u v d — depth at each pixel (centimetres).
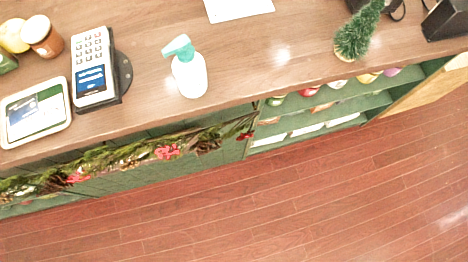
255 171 150.2
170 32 66.3
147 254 137.4
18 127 58.4
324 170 151.1
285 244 140.4
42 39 57.1
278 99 85.8
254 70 64.0
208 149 68.6
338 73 64.4
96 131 59.4
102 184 117.0
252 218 143.7
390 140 156.5
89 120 60.0
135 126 60.2
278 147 150.6
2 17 67.8
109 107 60.9
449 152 155.3
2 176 71.6
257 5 68.1
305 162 152.1
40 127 58.5
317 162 152.2
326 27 67.9
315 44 66.4
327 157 153.0
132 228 140.7
